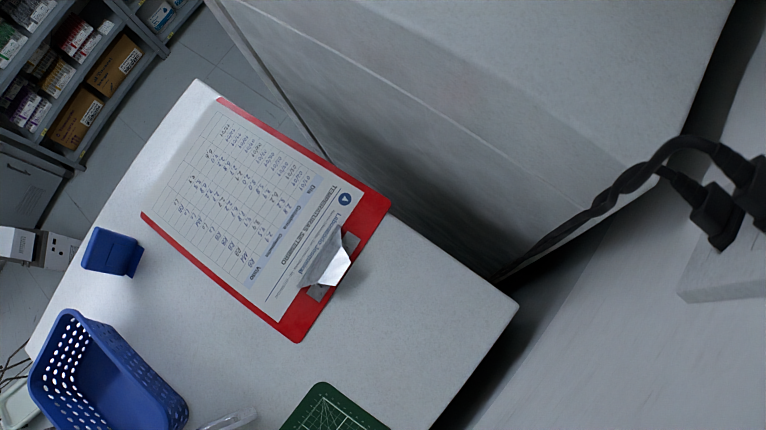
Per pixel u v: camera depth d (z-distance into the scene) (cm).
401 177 84.9
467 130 45.0
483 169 51.6
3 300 233.8
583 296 48.9
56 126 211.5
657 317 26.4
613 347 30.7
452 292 58.5
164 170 66.7
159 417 58.8
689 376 18.0
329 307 59.8
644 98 30.2
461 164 55.3
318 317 59.7
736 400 13.7
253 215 63.3
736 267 17.6
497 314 57.2
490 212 65.6
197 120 67.7
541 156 38.4
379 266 60.2
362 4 34.8
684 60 30.5
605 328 35.2
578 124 30.5
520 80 31.6
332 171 63.3
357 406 56.4
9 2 167.2
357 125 71.6
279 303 60.3
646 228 40.8
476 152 48.3
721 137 31.7
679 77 30.2
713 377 16.0
